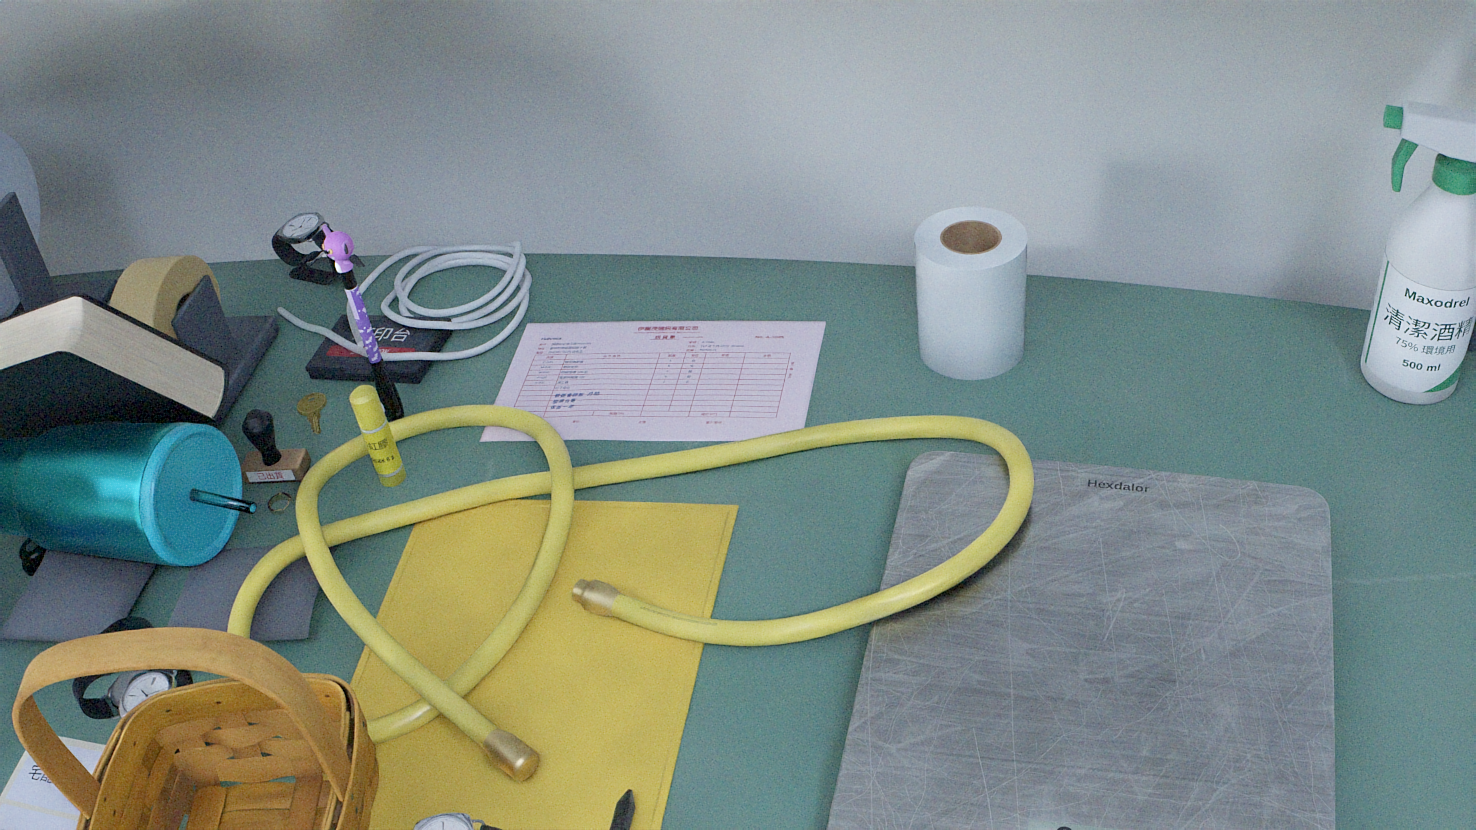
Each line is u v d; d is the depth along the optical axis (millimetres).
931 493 978
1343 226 1147
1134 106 1083
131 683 861
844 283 1154
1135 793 848
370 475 1040
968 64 1069
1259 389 1084
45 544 954
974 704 882
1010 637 910
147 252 1276
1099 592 930
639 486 1027
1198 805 843
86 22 1045
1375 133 1070
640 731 907
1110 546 952
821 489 1023
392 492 1030
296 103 1131
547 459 1011
